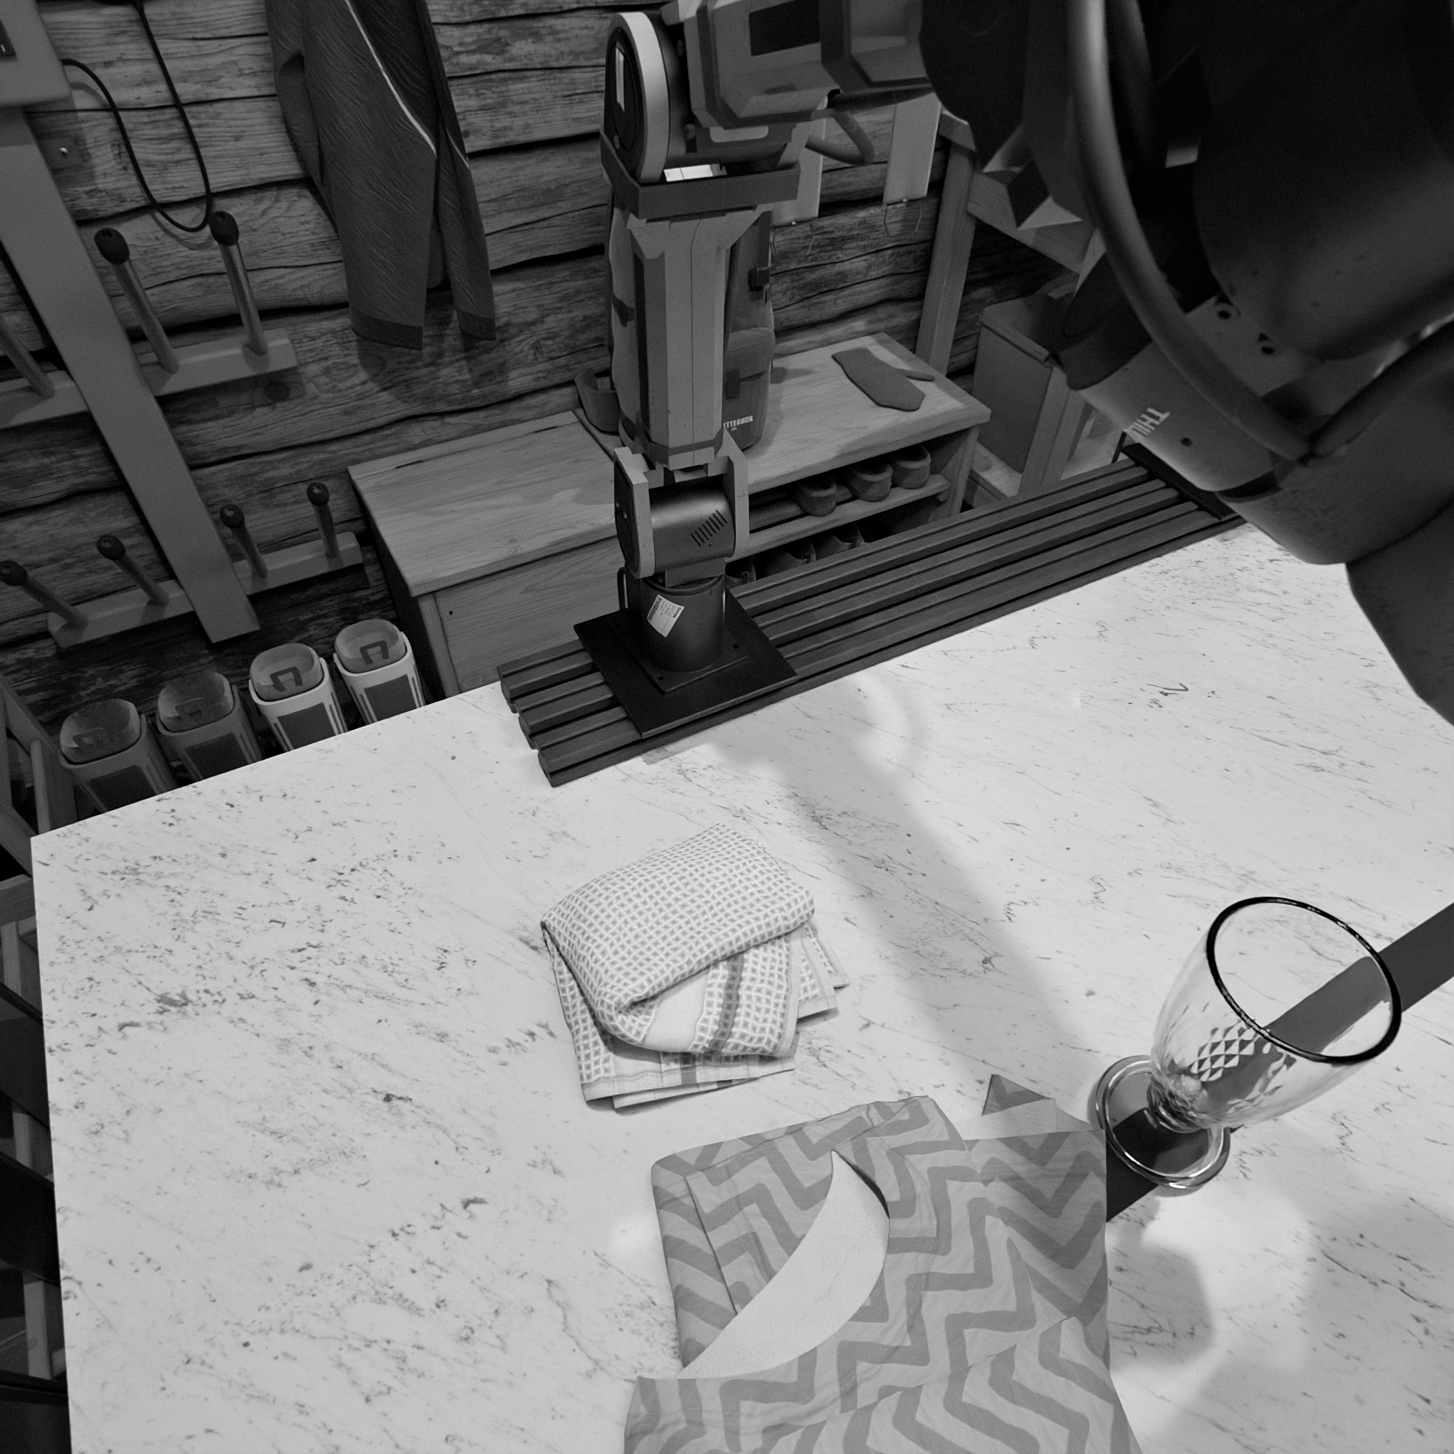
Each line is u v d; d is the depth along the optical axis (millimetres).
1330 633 868
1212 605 890
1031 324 2254
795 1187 527
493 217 1621
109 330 1391
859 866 686
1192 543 954
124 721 1528
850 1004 614
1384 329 177
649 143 425
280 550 1803
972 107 226
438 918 648
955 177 1965
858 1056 592
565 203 1664
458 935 640
